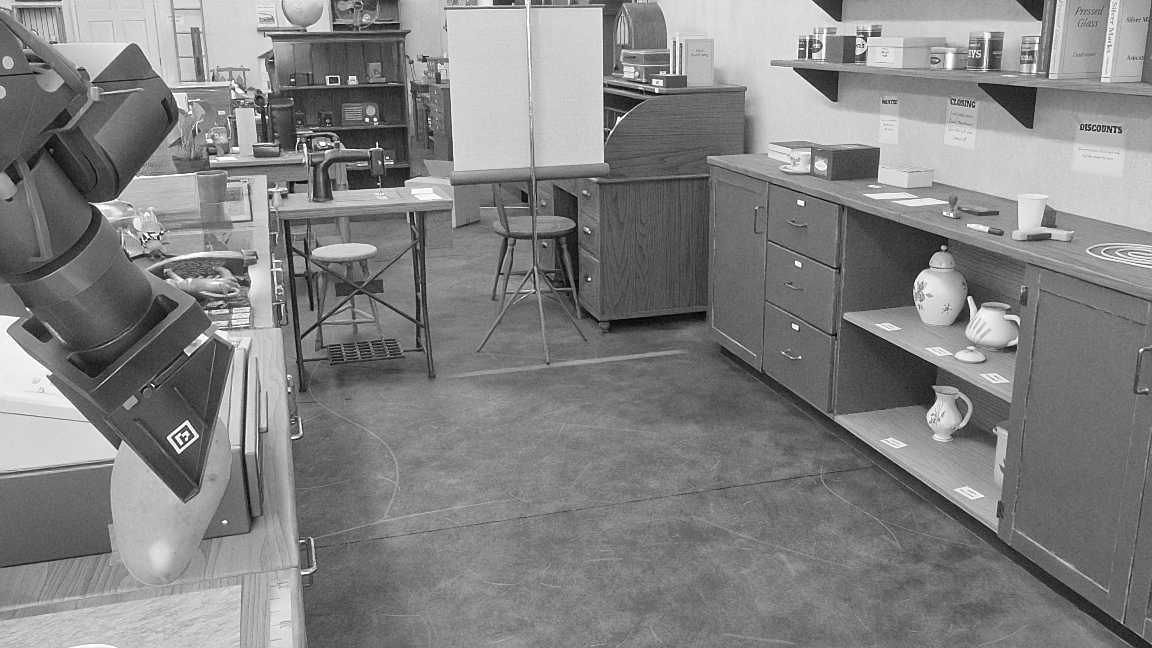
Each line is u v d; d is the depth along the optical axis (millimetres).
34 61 510
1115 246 2645
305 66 7974
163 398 575
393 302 5736
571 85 4585
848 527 3139
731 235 4388
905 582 2831
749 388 4324
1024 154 3290
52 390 1133
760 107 5024
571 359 4728
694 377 4466
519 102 4541
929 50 3559
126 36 12795
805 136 4628
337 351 4618
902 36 3857
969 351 3094
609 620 2675
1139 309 2315
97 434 1126
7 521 1115
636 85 5237
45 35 12539
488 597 2790
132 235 2660
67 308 533
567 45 4534
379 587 2848
